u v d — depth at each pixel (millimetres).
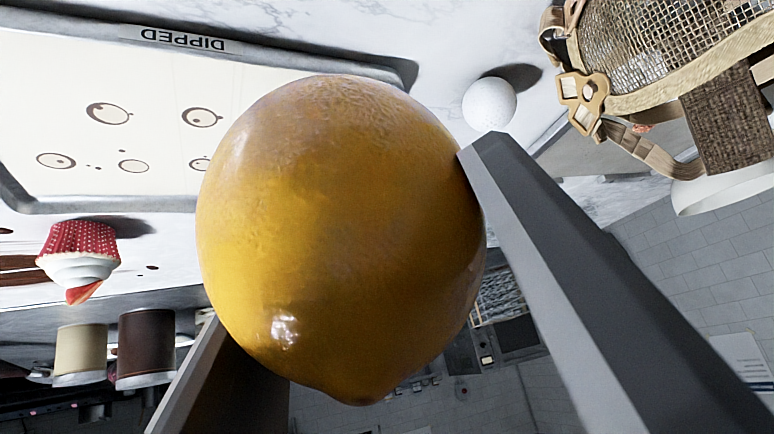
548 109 349
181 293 653
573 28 213
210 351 71
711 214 1838
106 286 539
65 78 203
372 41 232
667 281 2082
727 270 1791
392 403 3060
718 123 278
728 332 1807
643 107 204
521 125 366
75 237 342
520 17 239
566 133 398
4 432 2324
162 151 280
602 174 540
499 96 266
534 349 2907
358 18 215
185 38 193
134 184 312
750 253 1694
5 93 202
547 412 3139
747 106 268
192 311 795
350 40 228
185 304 728
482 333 2845
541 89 317
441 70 270
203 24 197
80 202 314
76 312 627
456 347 3055
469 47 255
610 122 256
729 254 1777
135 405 2585
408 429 3010
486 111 270
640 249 2221
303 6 200
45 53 187
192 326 945
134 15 184
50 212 302
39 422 2397
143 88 222
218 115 258
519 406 3337
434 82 281
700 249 1902
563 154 446
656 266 2136
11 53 182
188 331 998
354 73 235
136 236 411
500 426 3217
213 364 69
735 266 1757
